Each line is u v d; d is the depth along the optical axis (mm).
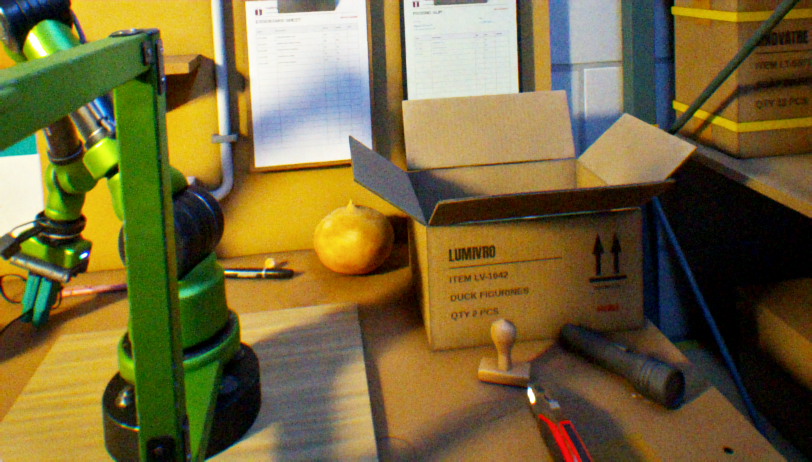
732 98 1093
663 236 1362
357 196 1215
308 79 1162
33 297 956
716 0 1122
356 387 784
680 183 1360
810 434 1005
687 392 768
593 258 888
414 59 1189
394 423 737
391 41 1207
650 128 1026
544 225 877
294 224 1200
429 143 1108
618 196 823
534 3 1244
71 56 362
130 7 1133
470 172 1105
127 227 502
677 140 948
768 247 1401
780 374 1067
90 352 882
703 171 1367
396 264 1130
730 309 1396
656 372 743
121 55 431
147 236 505
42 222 937
